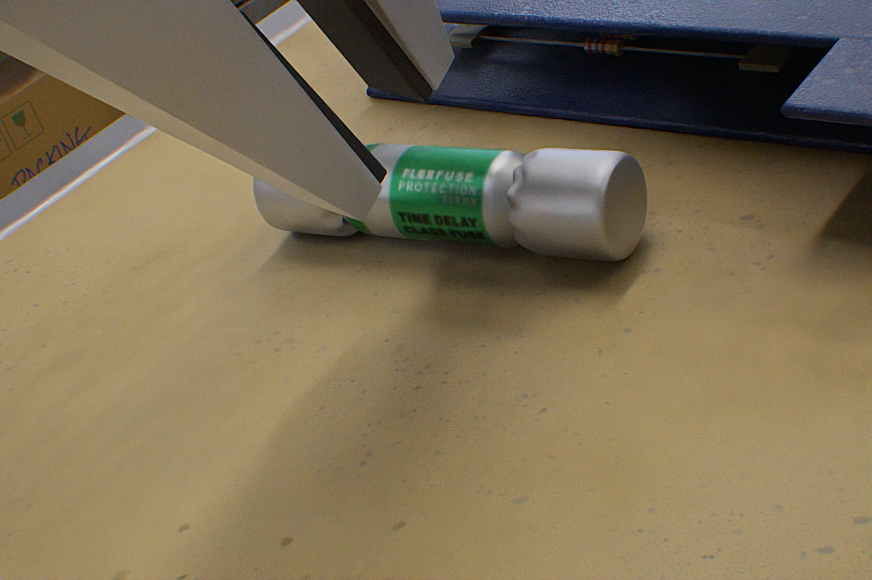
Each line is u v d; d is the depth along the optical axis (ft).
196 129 0.424
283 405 0.530
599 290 0.541
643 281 0.539
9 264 0.681
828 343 0.482
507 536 0.443
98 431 0.546
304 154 0.475
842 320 0.490
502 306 0.549
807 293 0.508
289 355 0.557
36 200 0.735
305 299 0.588
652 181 0.598
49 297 0.644
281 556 0.462
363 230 0.597
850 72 0.522
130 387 0.566
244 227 0.653
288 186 0.496
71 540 0.495
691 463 0.450
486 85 0.699
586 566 0.424
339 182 0.498
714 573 0.410
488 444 0.482
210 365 0.565
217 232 0.656
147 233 0.672
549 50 0.714
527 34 0.737
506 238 0.560
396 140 0.688
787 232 0.542
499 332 0.535
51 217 0.712
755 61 0.636
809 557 0.406
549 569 0.427
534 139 0.654
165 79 0.404
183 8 0.401
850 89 0.512
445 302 0.561
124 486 0.513
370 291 0.581
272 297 0.596
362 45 0.510
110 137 0.779
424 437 0.494
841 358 0.474
